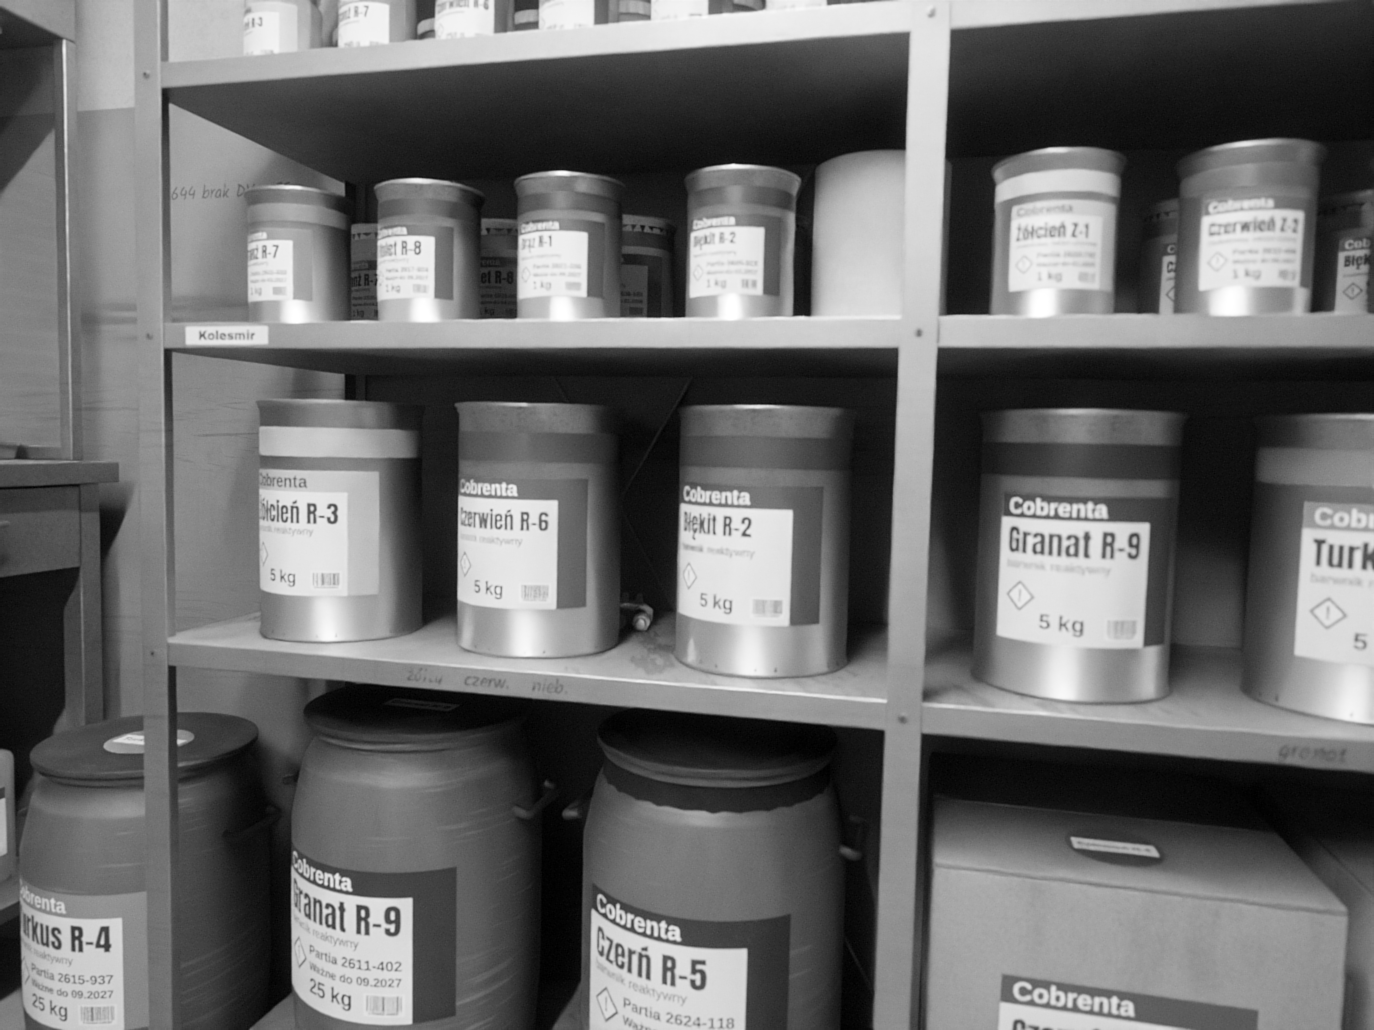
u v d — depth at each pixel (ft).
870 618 4.635
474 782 3.990
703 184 3.457
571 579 3.718
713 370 4.281
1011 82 3.469
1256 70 3.307
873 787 4.680
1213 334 2.912
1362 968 3.161
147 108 3.724
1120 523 3.168
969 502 4.496
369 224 4.429
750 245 3.408
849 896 4.740
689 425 3.602
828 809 3.792
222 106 3.913
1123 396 4.313
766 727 3.817
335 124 4.110
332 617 3.893
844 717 3.245
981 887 3.253
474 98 3.759
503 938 4.093
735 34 3.193
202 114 4.017
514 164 4.649
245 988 4.730
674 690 3.379
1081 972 3.193
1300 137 3.988
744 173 3.383
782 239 3.464
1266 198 2.995
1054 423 3.210
